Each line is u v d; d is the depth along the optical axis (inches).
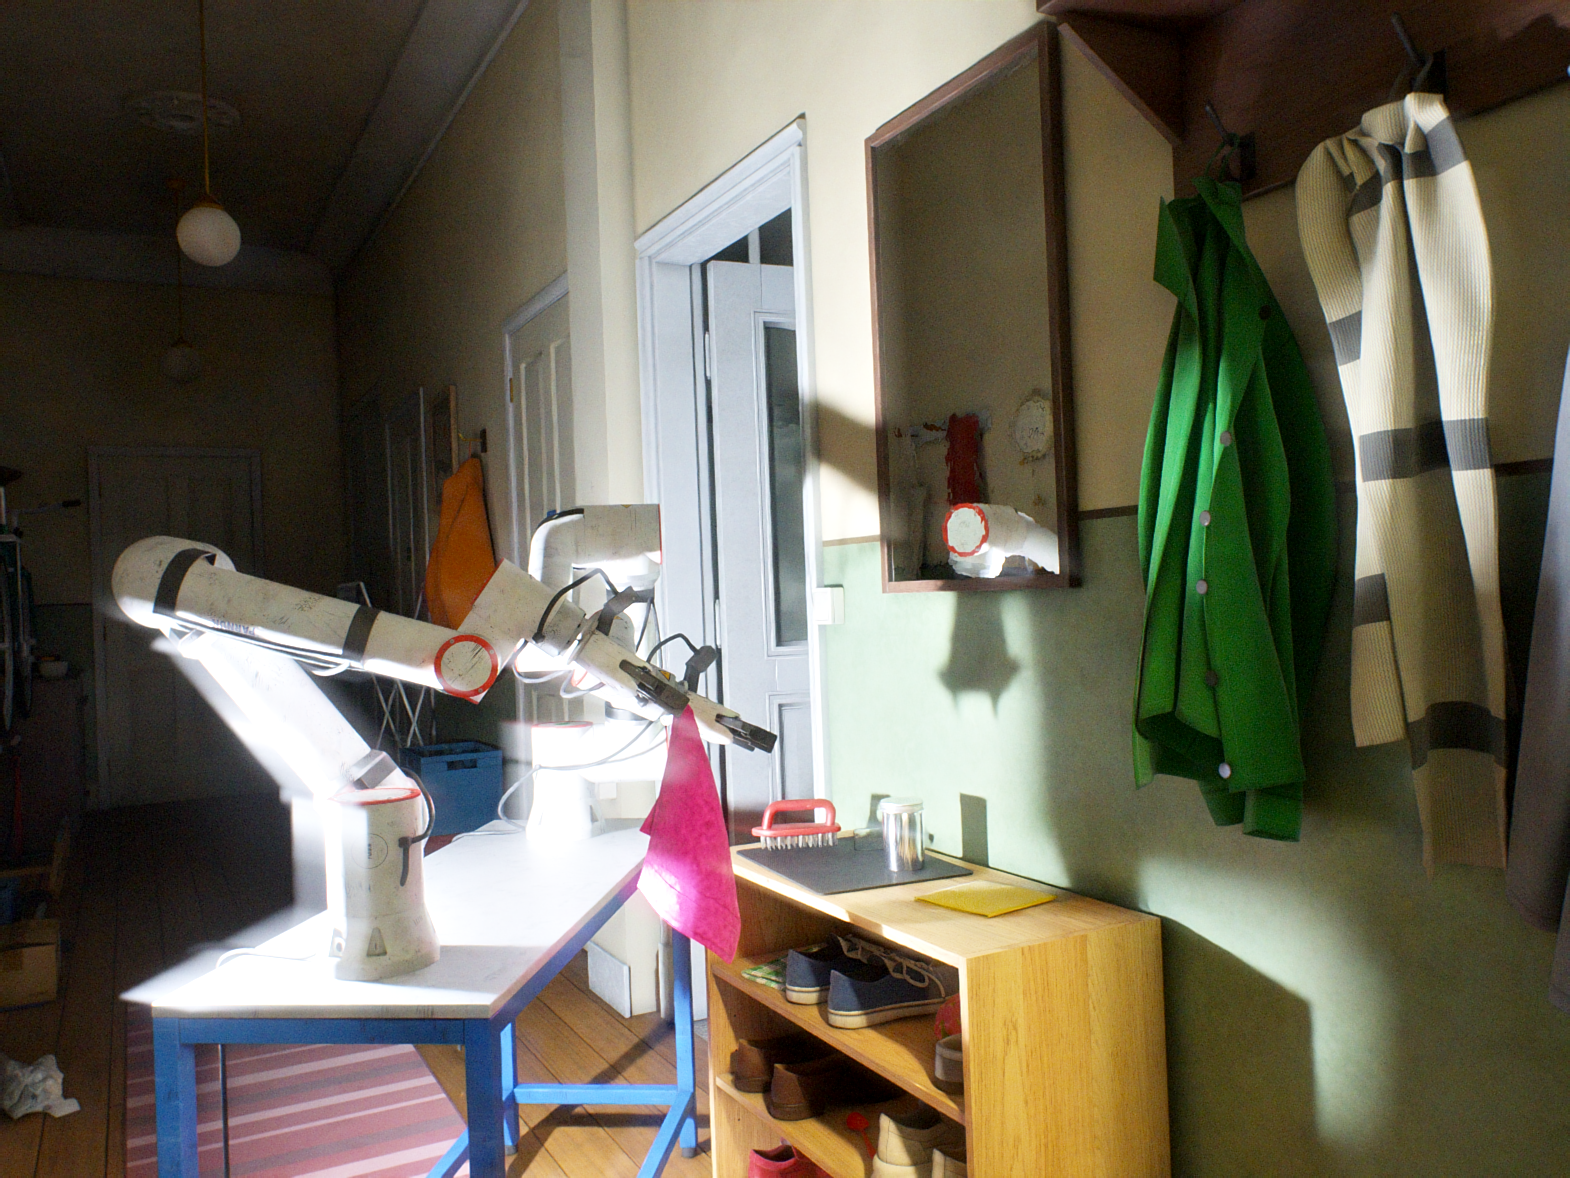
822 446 99.90
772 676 133.18
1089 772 73.12
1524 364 49.75
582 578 67.89
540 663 76.58
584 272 137.68
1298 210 53.69
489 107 184.79
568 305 155.22
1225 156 59.69
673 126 124.44
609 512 90.25
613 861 83.69
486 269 189.10
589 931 71.02
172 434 299.26
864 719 95.41
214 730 302.06
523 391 174.64
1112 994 65.78
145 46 194.12
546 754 92.25
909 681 89.73
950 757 85.52
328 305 316.67
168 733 297.42
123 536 294.10
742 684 131.77
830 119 97.22
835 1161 75.25
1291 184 59.34
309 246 301.26
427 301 225.84
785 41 103.30
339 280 312.66
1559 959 42.71
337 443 316.85
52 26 186.43
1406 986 55.22
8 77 203.25
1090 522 72.39
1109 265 70.39
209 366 303.43
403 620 61.78
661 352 130.14
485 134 187.24
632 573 90.31
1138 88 62.90
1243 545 56.24
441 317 216.43
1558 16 47.41
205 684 301.39
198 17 185.39
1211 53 62.40
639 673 67.07
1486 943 51.88
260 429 308.45
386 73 207.29
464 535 185.86
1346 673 57.45
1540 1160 50.14
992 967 62.19
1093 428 71.95
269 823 262.82
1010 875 78.71
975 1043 61.60
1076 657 73.82
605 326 133.05
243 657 64.45
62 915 187.69
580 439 140.62
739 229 119.53
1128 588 69.80
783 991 82.64
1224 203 57.89
